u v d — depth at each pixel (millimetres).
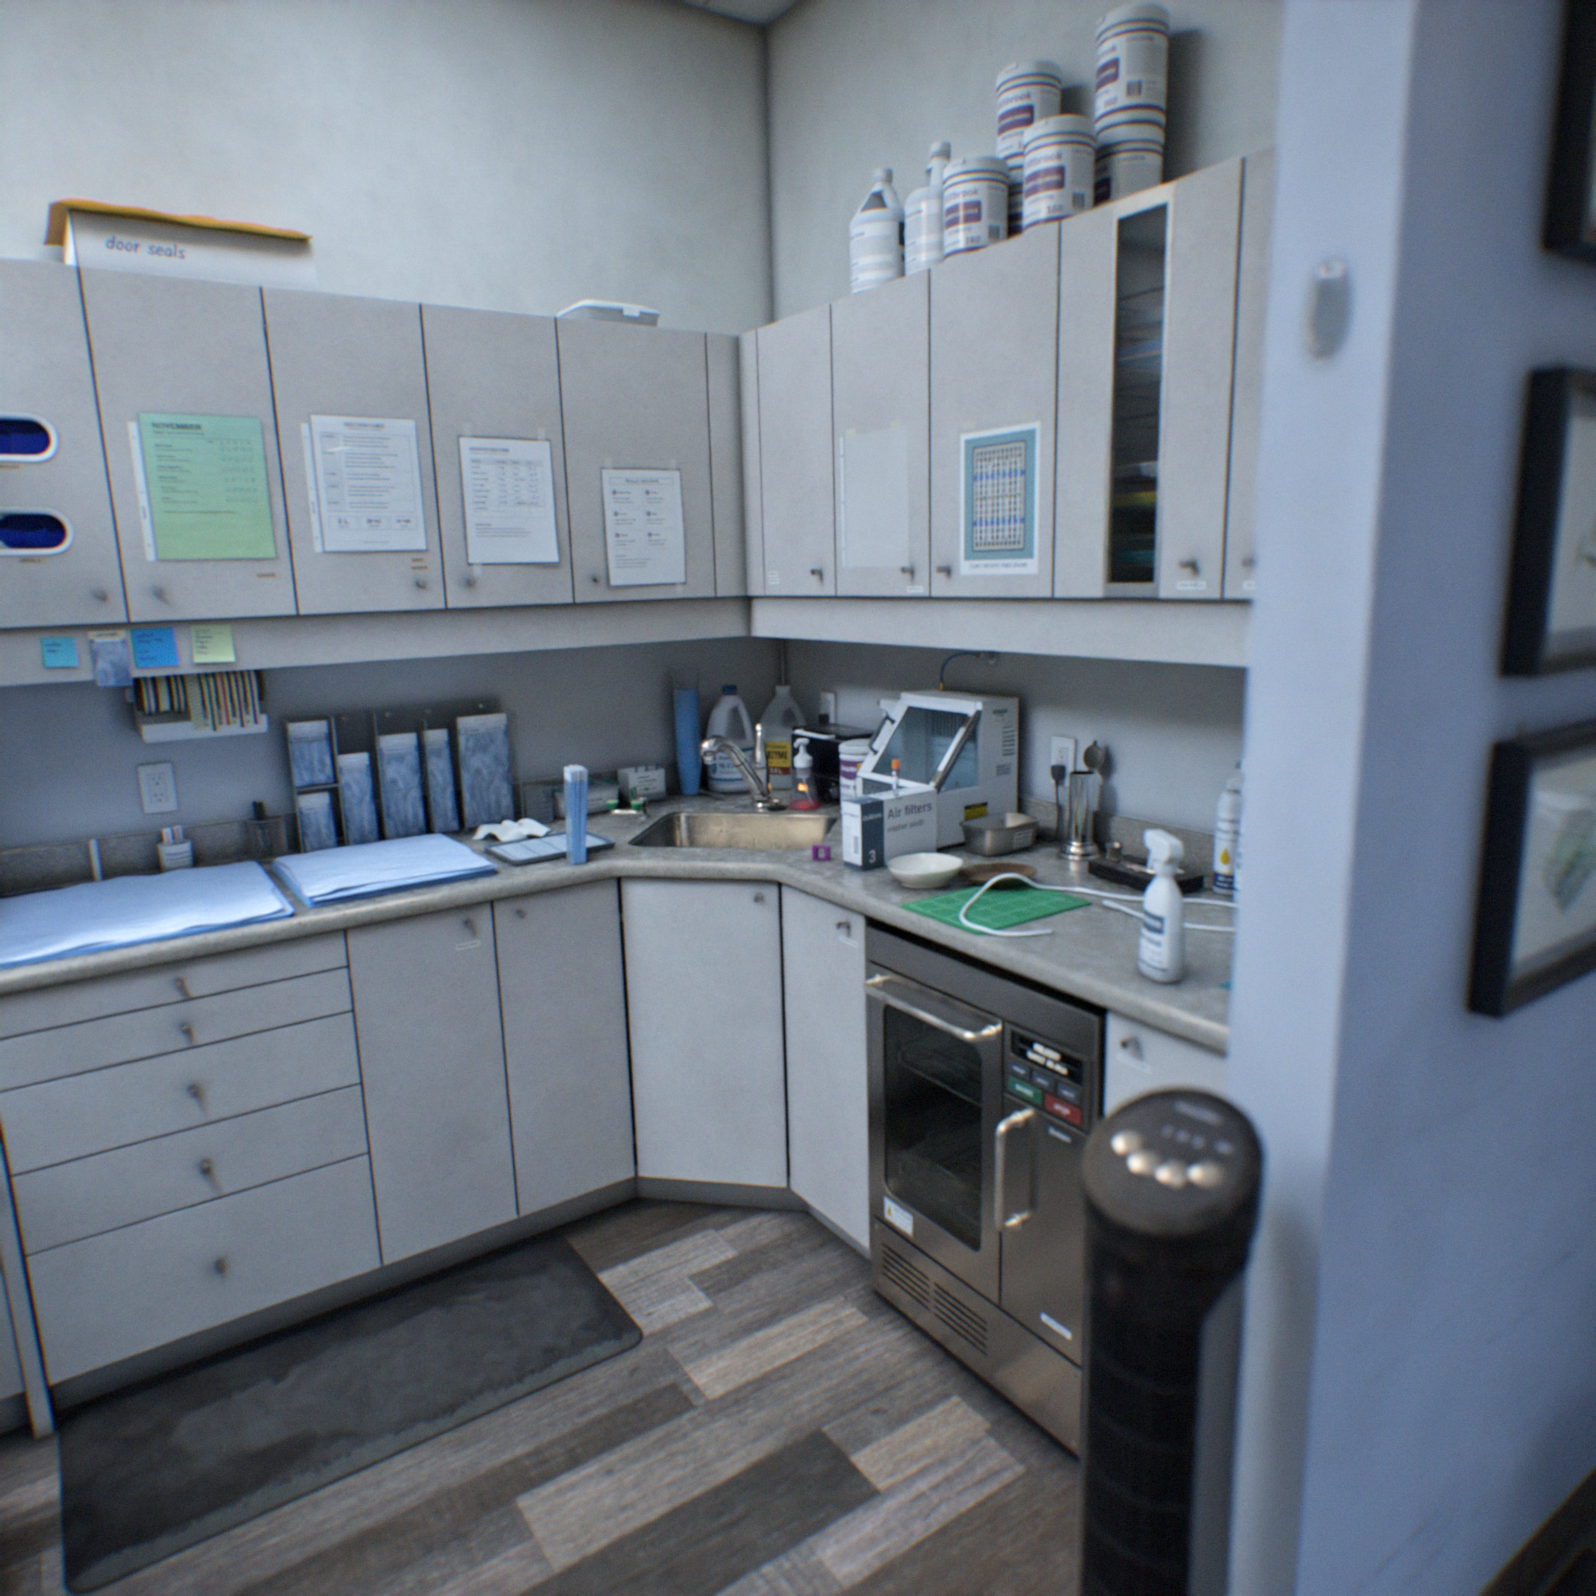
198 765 2609
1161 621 1930
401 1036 2342
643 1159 2712
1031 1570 1744
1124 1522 1109
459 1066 2425
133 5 2328
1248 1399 1262
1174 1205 1041
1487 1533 1550
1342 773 1071
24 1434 2084
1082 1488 1180
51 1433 2081
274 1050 2201
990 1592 1709
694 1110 2659
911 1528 1826
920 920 2077
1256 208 1668
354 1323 2348
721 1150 2666
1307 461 1058
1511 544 1163
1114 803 2471
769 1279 2477
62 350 2076
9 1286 2006
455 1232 2478
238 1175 2198
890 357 2389
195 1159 2148
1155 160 2069
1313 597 1071
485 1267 2526
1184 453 1825
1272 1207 1201
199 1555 1814
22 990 1932
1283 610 1099
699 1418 2076
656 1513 1870
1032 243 2028
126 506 2169
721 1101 2640
